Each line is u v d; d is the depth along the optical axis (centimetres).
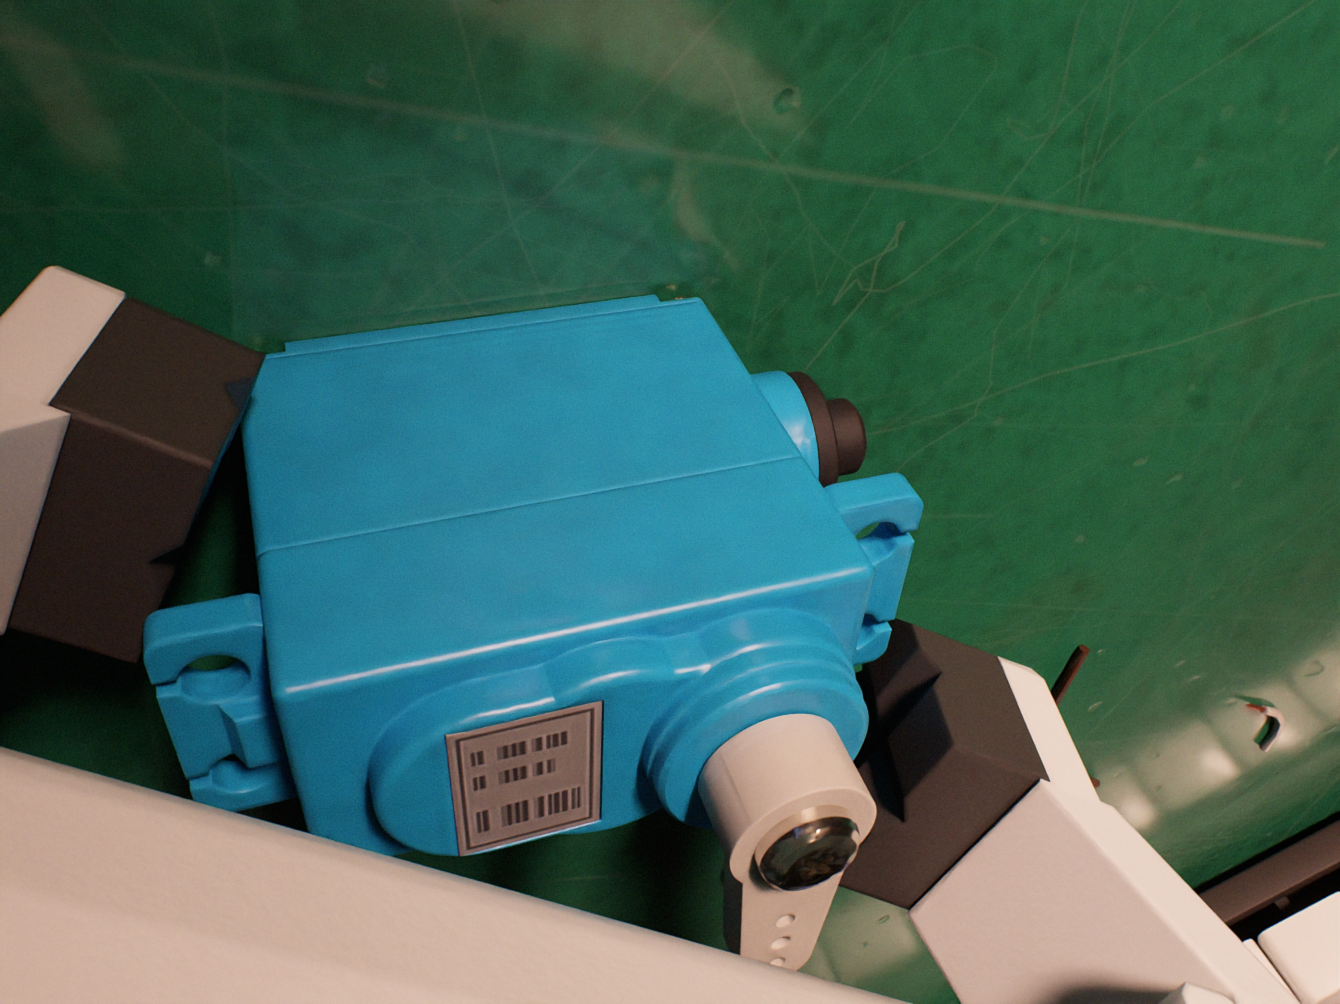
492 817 8.0
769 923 8.3
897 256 11.3
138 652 7.9
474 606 7.7
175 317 8.1
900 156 10.6
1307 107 11.8
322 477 8.5
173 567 7.8
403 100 8.8
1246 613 18.1
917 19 9.8
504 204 9.6
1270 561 17.3
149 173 8.5
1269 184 12.3
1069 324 12.7
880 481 9.0
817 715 8.0
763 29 9.4
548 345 9.9
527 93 9.1
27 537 7.2
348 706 7.3
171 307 9.2
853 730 8.2
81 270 8.8
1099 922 8.8
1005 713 9.7
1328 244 13.3
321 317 9.7
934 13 9.8
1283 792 23.2
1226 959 8.4
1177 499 15.5
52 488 7.1
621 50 9.1
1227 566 17.0
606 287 10.4
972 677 9.9
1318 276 13.6
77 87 8.0
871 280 11.4
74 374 7.1
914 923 10.0
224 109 8.4
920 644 9.9
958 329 12.2
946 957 9.7
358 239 9.4
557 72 9.0
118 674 11.4
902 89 10.1
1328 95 11.8
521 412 9.2
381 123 8.8
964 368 12.6
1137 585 16.5
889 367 12.2
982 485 14.0
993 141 10.8
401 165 9.1
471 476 8.6
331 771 7.7
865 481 9.0
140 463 7.0
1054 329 12.7
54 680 11.2
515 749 7.6
